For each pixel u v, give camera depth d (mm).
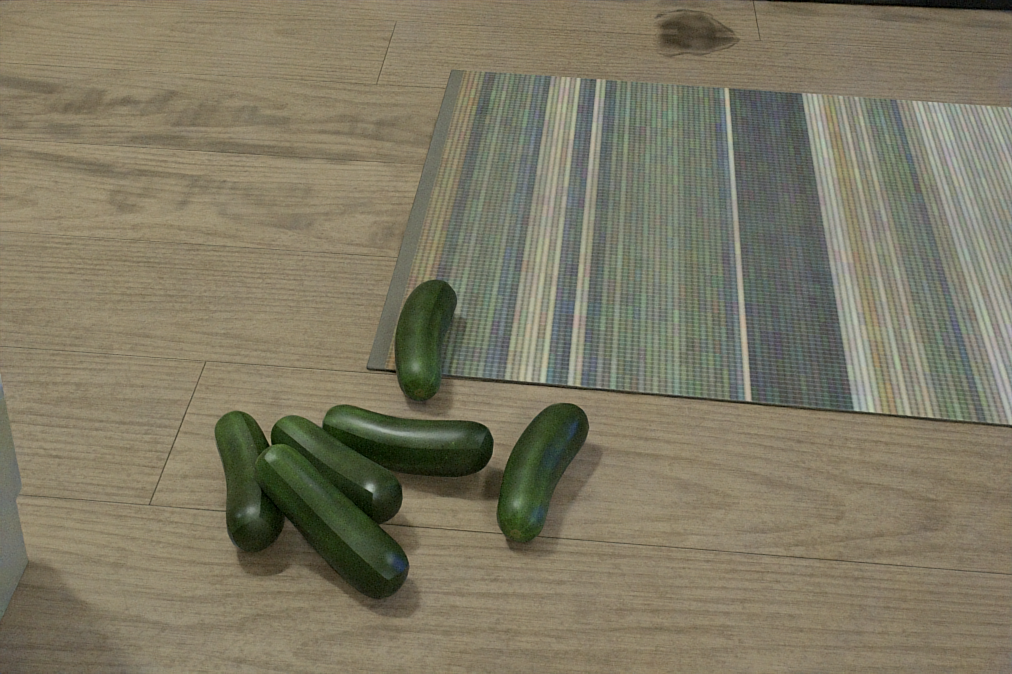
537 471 1166
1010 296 1447
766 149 1691
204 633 1075
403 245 1509
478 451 1185
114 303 1423
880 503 1201
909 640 1078
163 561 1135
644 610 1100
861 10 2038
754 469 1234
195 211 1568
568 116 1752
